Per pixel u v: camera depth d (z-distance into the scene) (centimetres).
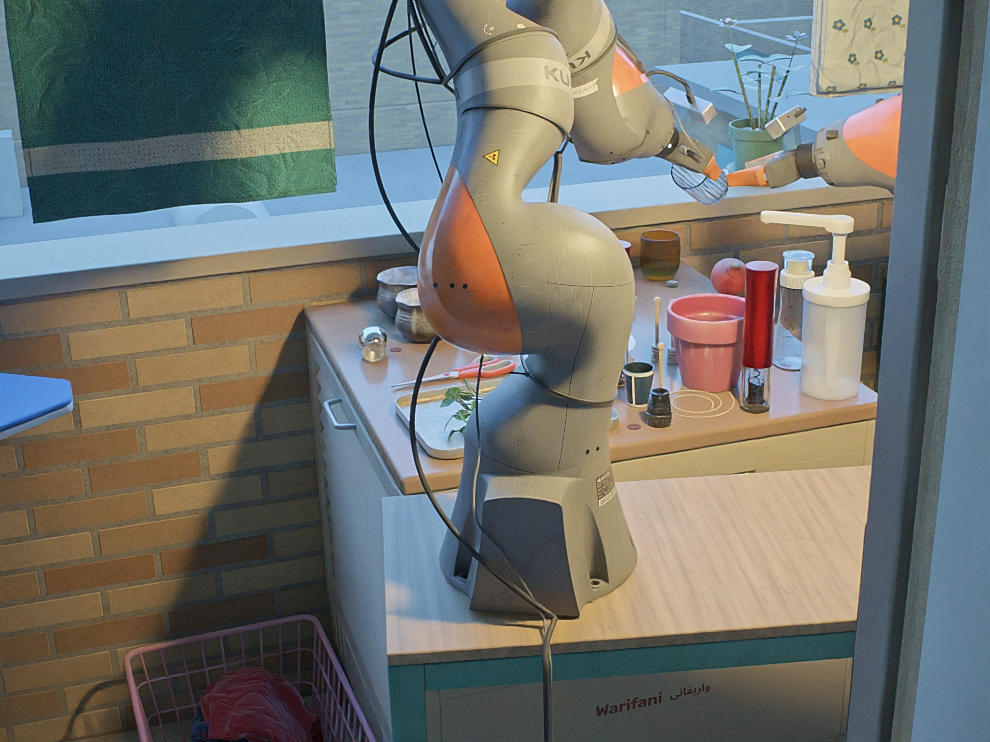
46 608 270.9
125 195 201.7
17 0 188.6
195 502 272.4
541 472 157.4
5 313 248.3
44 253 257.8
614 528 164.1
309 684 295.2
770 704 229.7
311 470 277.4
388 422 211.9
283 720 259.3
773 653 157.2
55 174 198.6
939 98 73.4
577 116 187.6
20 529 263.6
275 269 260.8
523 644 153.6
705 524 177.9
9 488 260.0
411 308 238.6
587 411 156.9
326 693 297.0
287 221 273.3
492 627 156.8
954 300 73.1
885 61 230.5
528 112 154.2
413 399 158.9
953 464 75.2
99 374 257.5
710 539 174.2
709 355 215.4
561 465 157.5
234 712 256.4
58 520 265.2
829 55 227.1
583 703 217.8
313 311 259.8
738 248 288.9
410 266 268.3
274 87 203.4
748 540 173.7
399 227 172.9
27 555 265.9
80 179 199.8
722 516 179.7
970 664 76.1
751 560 169.1
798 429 211.1
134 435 263.7
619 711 220.5
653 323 249.1
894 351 80.8
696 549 172.0
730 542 173.4
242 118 203.2
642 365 215.9
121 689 282.2
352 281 265.9
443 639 154.8
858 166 202.0
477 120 155.2
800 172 210.5
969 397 72.9
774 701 229.7
